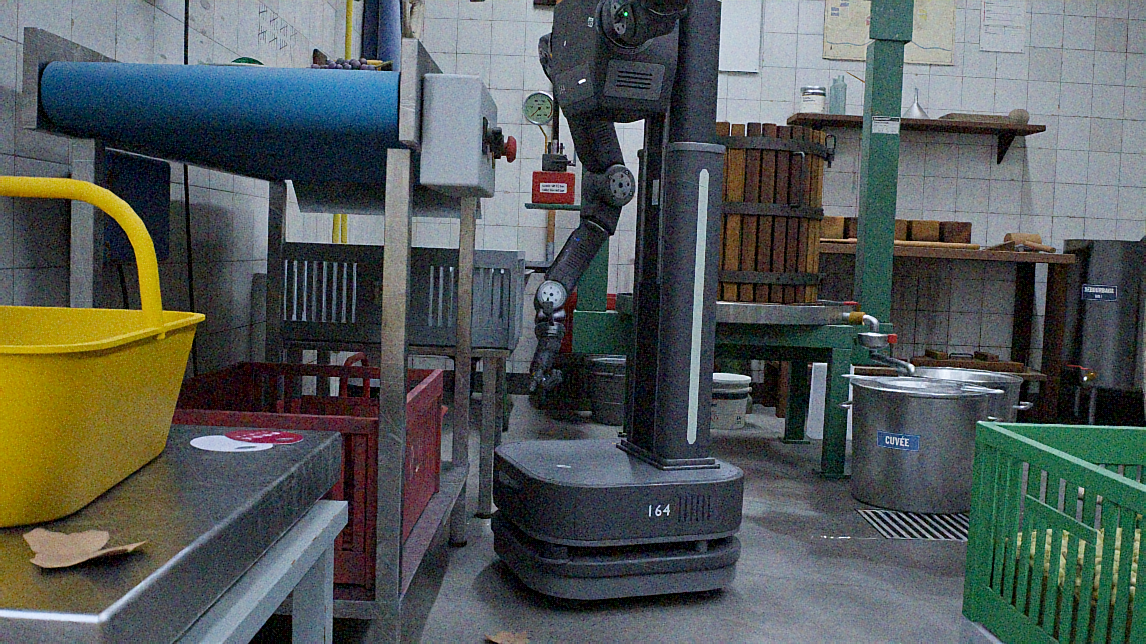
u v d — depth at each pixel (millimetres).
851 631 1857
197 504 787
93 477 758
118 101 1252
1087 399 4741
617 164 2263
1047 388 4338
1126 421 4623
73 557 637
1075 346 4359
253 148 1547
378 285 2501
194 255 2071
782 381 4334
